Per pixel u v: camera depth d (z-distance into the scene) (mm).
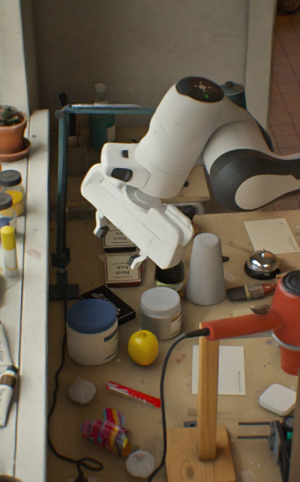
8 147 2236
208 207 3255
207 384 1789
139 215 1623
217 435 1944
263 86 3025
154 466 1905
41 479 1494
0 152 2250
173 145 1523
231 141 1521
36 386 1657
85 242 2510
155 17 2898
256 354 2163
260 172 1485
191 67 2989
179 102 1498
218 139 1538
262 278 2372
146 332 2110
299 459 837
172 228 1587
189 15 2903
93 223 2579
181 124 1505
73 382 2095
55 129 3032
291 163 1507
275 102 4818
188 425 1989
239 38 2952
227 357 2154
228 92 1882
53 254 2266
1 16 2287
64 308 2295
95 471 1896
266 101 3053
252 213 2613
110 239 2490
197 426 1887
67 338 2145
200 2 2885
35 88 2826
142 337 2094
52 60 2944
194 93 1497
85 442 1956
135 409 2029
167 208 1600
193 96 1493
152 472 1893
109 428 1938
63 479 1881
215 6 2894
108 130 2897
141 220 1623
